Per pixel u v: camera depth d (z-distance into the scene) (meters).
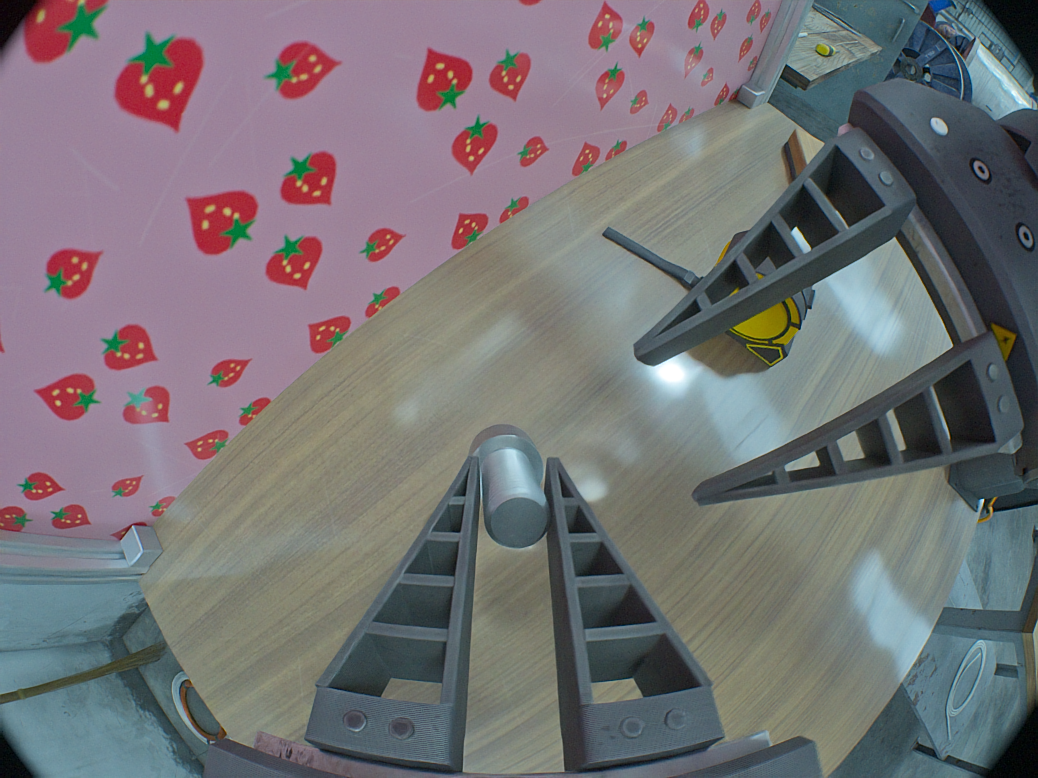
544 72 0.201
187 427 0.218
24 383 0.089
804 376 0.271
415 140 0.190
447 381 0.276
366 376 0.279
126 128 0.075
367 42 0.122
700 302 0.095
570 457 0.259
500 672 0.218
